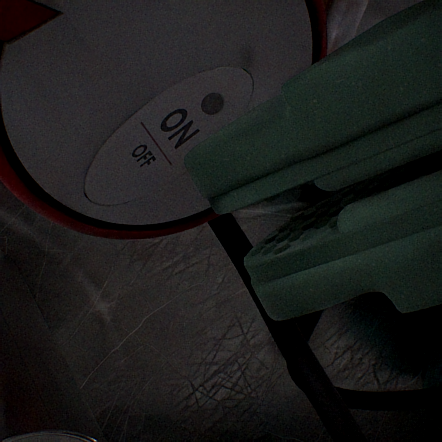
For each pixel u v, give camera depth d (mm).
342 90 149
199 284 398
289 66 234
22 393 283
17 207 357
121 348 398
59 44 212
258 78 232
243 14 224
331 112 151
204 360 415
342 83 148
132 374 405
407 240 153
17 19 207
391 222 154
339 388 417
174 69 224
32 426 271
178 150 232
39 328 322
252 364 425
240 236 299
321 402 263
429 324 452
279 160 160
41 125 218
